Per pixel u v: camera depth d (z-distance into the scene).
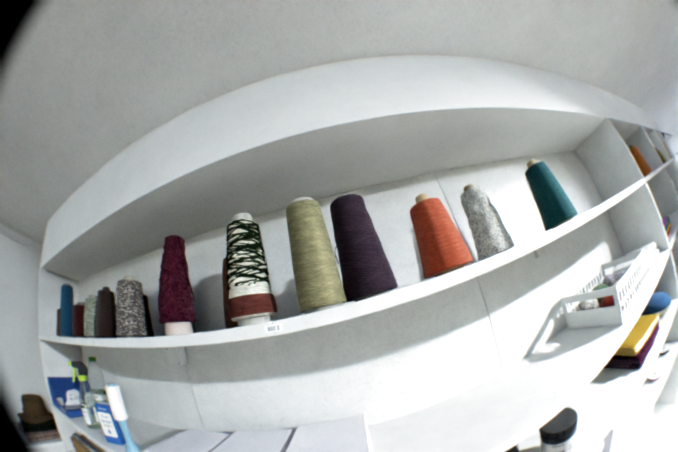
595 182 0.745
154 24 0.219
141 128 0.443
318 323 0.309
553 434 0.240
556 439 0.229
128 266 0.609
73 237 0.347
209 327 0.556
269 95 0.482
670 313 0.249
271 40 0.412
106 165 0.444
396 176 0.701
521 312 0.570
